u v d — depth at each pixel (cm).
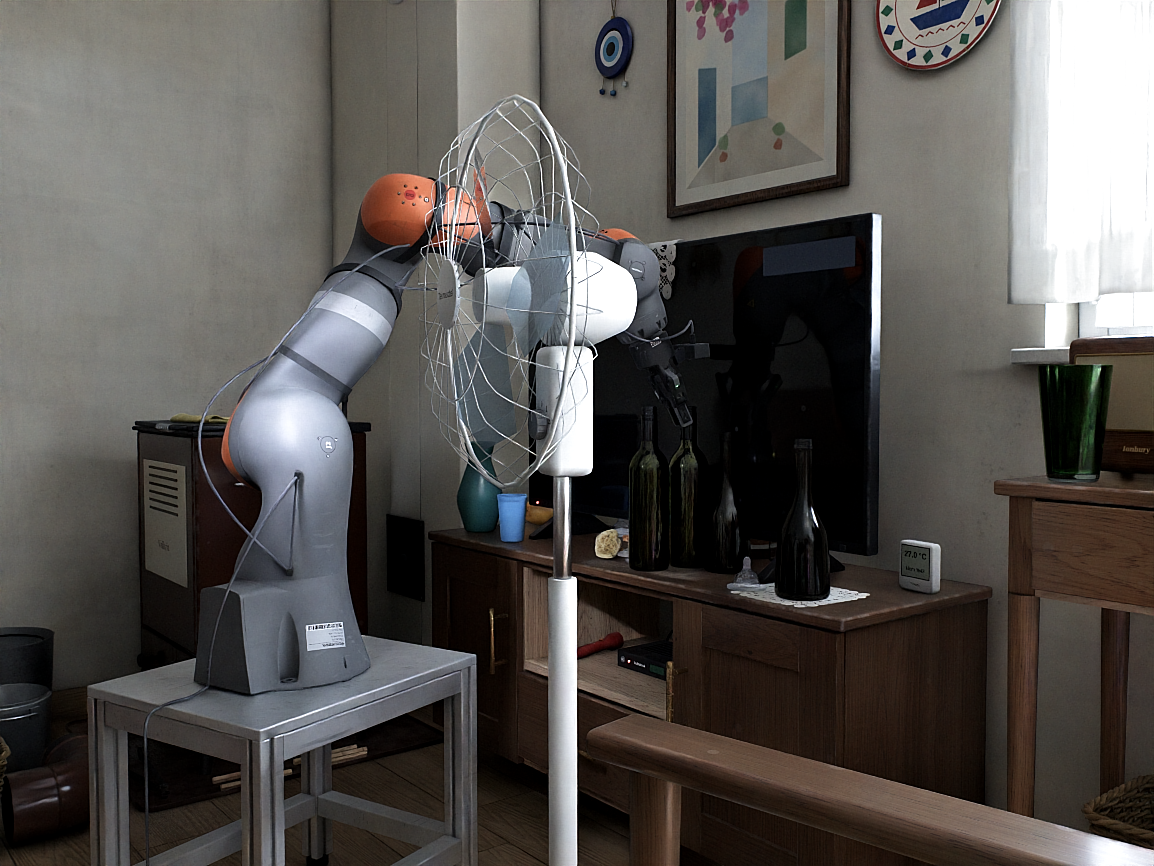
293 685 153.9
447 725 173.4
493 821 213.1
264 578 156.5
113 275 285.1
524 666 217.0
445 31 268.4
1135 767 163.1
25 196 271.3
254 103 307.6
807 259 179.2
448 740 173.4
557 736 121.5
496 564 220.8
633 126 251.5
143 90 288.3
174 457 244.7
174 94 293.4
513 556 215.1
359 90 307.0
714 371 197.4
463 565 231.2
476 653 229.4
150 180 290.3
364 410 310.0
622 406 218.6
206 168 299.6
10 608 272.2
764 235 186.7
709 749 80.3
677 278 204.6
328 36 321.1
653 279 181.2
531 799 224.5
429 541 281.9
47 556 277.3
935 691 166.8
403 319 289.9
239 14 303.9
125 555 289.4
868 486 170.9
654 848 82.9
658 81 244.2
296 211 316.6
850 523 173.7
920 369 191.4
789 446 183.5
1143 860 61.4
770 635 161.2
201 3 297.2
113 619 287.9
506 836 206.0
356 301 165.1
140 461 266.6
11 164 269.1
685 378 203.6
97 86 281.1
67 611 280.7
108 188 283.6
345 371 167.5
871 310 169.7
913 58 189.0
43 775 203.5
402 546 292.1
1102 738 155.2
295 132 315.6
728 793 75.8
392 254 173.8
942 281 187.3
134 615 291.3
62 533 279.3
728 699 169.6
